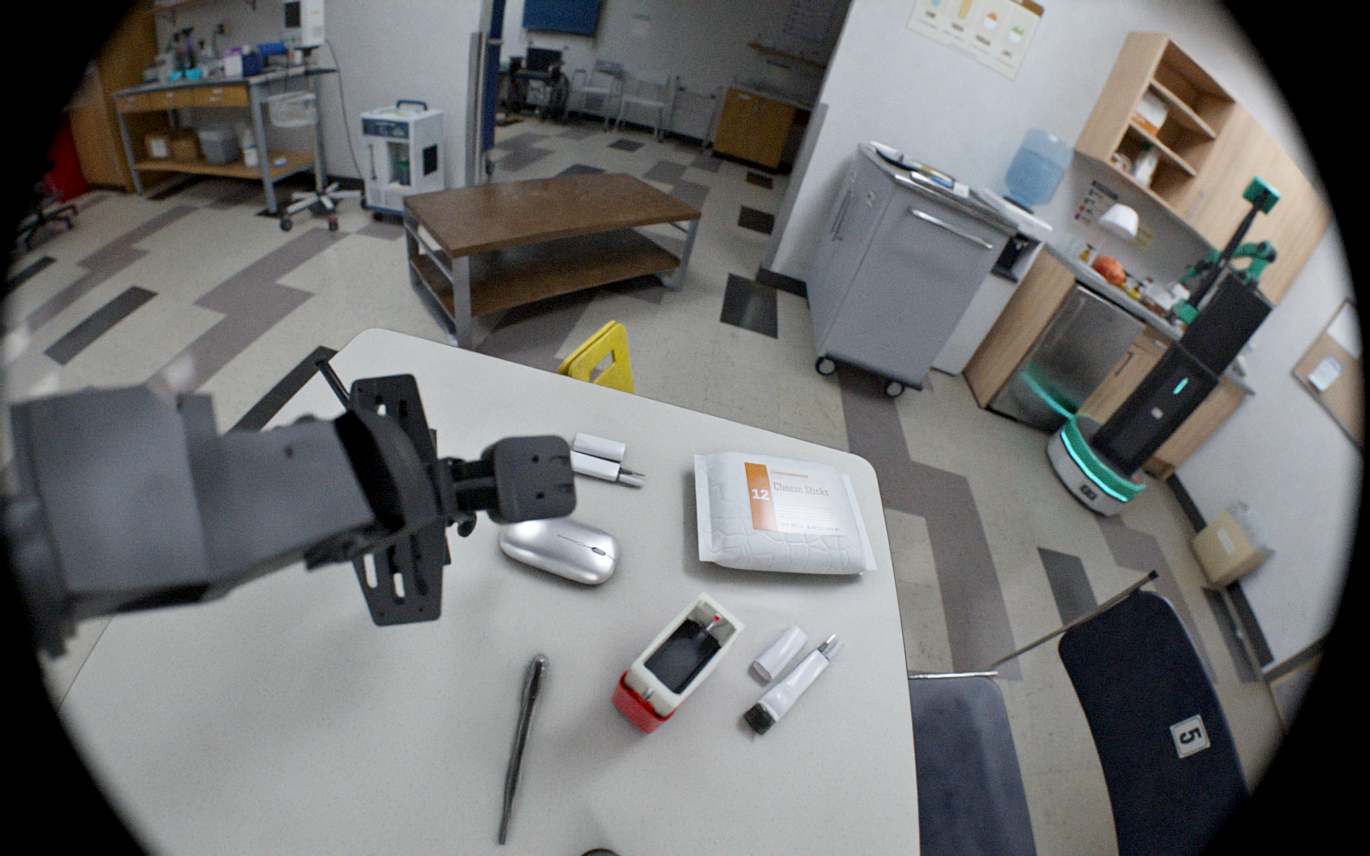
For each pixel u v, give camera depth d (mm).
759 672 382
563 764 296
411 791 251
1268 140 1114
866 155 1840
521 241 1553
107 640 221
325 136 2369
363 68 2067
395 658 317
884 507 1606
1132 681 487
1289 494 1421
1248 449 1762
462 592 375
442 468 225
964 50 1648
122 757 171
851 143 2084
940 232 1538
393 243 2195
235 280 1703
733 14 4345
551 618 380
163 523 85
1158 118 1381
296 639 299
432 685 312
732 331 2226
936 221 1450
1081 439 1887
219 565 95
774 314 2457
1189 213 1515
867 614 447
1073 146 1778
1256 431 1721
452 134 2331
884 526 542
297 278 1811
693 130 5368
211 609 285
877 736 353
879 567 495
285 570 335
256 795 206
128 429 84
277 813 204
